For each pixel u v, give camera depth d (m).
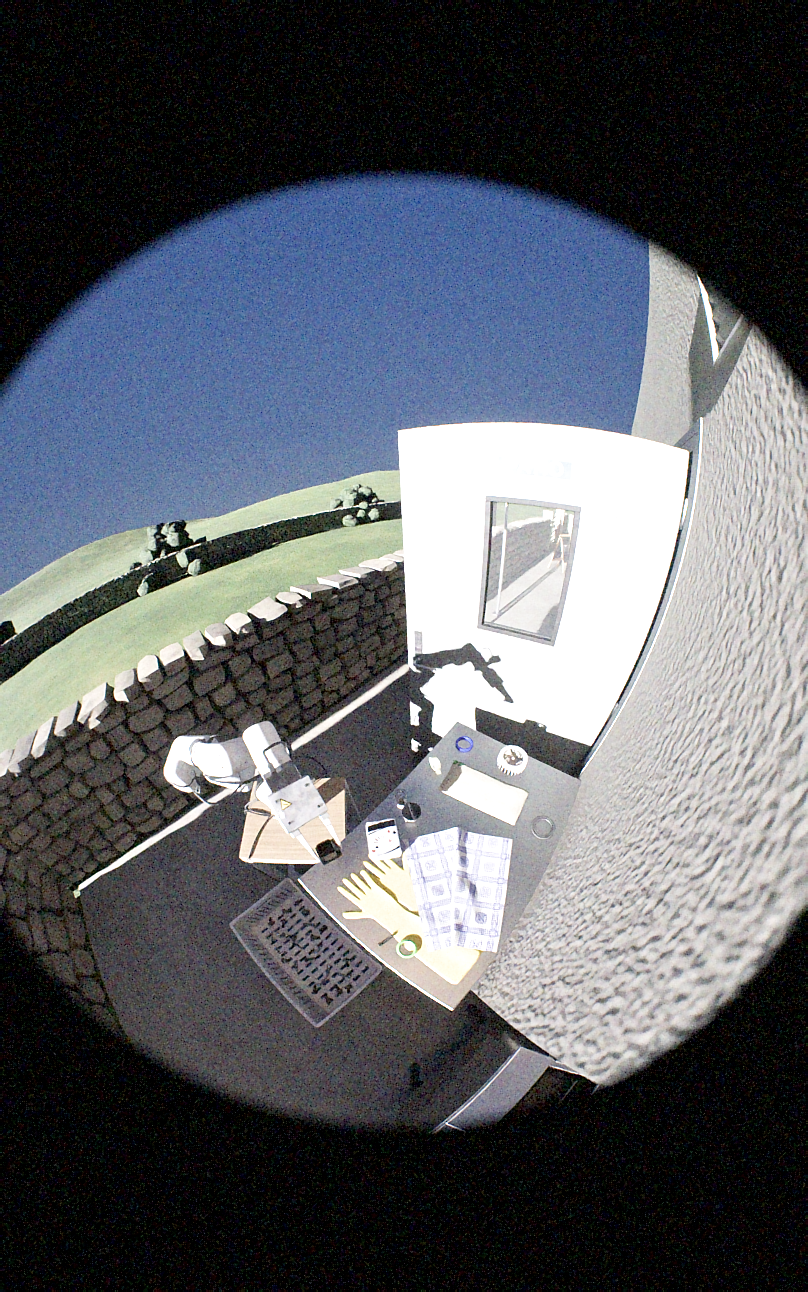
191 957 0.680
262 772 0.498
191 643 1.503
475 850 0.717
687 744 0.285
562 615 0.891
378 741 2.192
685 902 0.113
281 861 0.853
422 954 0.459
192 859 1.235
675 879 0.152
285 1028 0.468
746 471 0.161
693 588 0.415
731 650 0.225
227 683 1.705
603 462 0.569
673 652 0.479
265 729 0.526
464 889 0.608
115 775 1.102
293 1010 0.572
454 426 0.734
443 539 0.987
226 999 0.529
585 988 0.134
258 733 0.513
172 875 1.096
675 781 0.275
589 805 0.688
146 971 0.472
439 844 0.747
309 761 2.028
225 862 1.273
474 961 0.426
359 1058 0.370
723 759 0.178
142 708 1.248
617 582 0.726
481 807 0.842
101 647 4.150
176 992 0.447
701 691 0.294
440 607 1.150
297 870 1.123
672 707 0.397
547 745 1.209
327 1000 0.559
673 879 0.156
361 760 2.037
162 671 1.384
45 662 3.811
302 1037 0.440
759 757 0.115
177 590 7.022
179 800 1.508
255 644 1.810
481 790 0.897
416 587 1.160
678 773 0.277
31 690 2.740
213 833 1.434
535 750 1.265
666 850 0.205
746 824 0.096
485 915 0.537
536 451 0.659
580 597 0.824
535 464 0.683
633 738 0.578
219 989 0.569
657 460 0.468
